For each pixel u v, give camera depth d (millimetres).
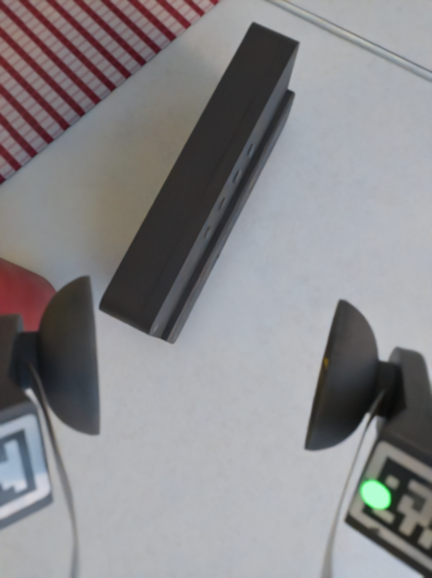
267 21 318
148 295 200
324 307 282
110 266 284
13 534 255
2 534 255
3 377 78
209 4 318
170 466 263
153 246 204
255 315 280
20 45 309
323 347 277
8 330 92
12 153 295
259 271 285
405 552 77
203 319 279
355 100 308
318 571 254
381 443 77
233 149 213
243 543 256
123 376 272
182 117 304
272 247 288
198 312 280
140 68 310
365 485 80
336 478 264
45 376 91
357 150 302
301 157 300
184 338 277
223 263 286
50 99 302
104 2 316
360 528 82
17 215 289
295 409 270
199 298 282
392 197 296
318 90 309
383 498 78
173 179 210
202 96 307
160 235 205
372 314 282
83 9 315
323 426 92
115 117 303
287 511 260
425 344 279
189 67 311
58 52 309
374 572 255
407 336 279
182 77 309
